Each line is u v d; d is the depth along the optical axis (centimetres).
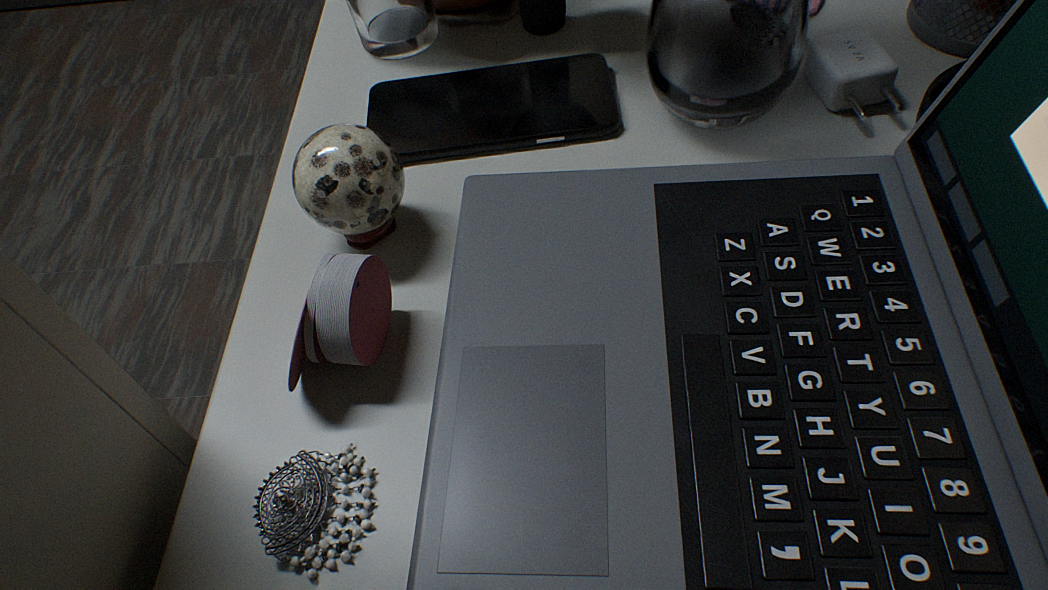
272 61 180.8
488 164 42.8
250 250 142.5
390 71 49.4
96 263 145.0
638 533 27.3
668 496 28.0
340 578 29.2
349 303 31.4
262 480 32.1
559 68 46.1
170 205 152.9
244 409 34.5
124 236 148.8
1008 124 30.0
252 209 149.5
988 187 30.5
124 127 170.9
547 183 39.0
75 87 183.0
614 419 30.2
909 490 27.1
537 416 30.7
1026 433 26.7
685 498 27.9
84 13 204.5
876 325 31.5
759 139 41.5
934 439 28.1
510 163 42.7
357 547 29.6
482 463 29.7
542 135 42.7
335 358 32.9
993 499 26.7
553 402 31.0
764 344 31.4
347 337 31.7
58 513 27.6
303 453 31.7
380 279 34.7
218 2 200.5
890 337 31.0
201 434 33.9
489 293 35.0
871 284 32.7
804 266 33.7
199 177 157.3
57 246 149.1
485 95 45.3
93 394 29.8
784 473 28.1
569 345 32.6
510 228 37.4
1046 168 27.8
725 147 41.5
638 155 41.9
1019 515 26.3
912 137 36.0
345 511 30.8
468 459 29.9
